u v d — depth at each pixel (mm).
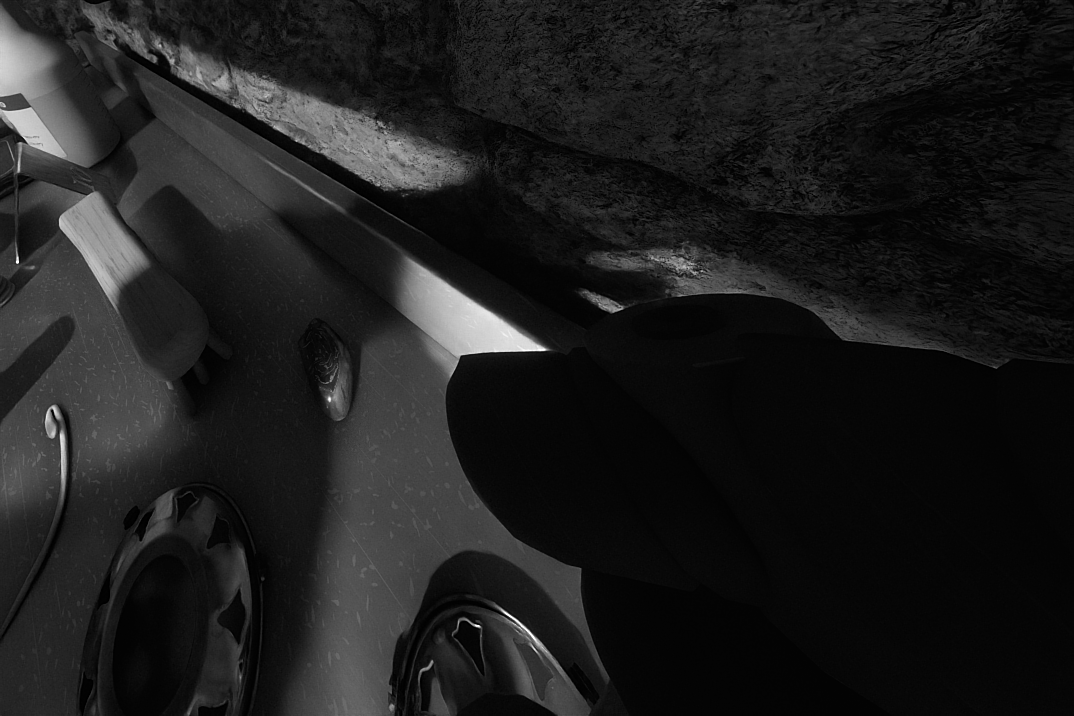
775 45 82
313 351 172
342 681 109
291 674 111
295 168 219
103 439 169
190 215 283
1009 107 69
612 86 108
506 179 157
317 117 254
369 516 136
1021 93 68
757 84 87
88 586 133
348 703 106
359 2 174
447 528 130
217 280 231
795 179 92
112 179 338
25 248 281
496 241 183
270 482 148
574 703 92
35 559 140
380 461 148
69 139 331
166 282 177
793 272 103
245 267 235
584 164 136
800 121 87
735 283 116
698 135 100
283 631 118
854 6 73
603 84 109
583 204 136
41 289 247
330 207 192
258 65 283
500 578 120
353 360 180
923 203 84
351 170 266
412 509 136
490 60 131
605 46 105
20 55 289
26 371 202
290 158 227
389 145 211
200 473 154
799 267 102
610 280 147
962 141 75
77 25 702
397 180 232
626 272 140
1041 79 65
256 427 164
